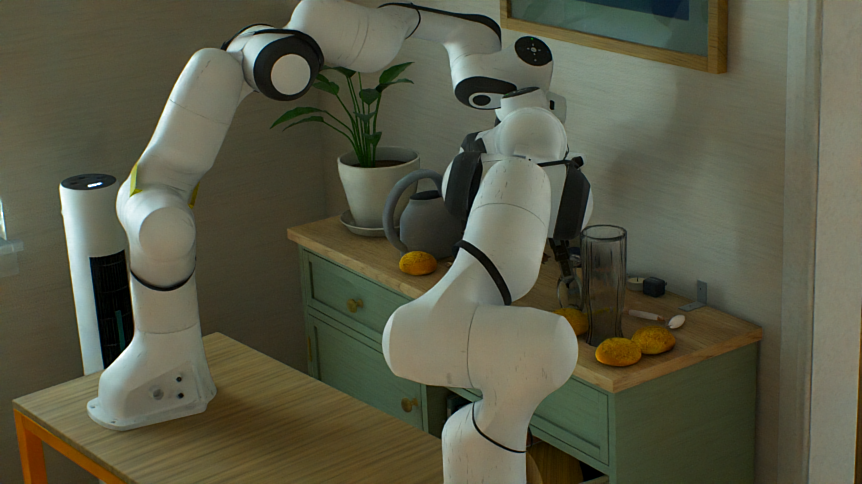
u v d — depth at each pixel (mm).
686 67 2725
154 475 2423
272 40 2531
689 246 2864
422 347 1964
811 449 2726
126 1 3534
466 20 2779
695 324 2750
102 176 3365
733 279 2786
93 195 3282
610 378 2548
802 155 2560
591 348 2670
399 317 1994
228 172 3794
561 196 2194
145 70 3602
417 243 3116
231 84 2535
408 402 3098
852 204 2630
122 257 3364
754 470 2856
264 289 3936
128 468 2450
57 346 3640
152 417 2605
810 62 2505
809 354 2665
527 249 2040
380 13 2640
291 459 2452
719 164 2749
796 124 2554
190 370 2634
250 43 2560
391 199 3080
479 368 1947
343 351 3347
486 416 1970
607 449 2621
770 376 2764
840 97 2545
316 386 2715
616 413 2582
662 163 2874
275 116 3834
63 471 3728
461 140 3405
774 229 2672
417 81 3498
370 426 2551
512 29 3117
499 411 1960
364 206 3281
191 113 2522
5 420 3608
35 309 3585
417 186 3599
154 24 3587
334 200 3943
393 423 2558
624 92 2917
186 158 2537
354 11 2599
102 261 3368
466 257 2030
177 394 2623
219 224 3815
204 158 2552
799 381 2690
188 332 2631
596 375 2572
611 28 2885
